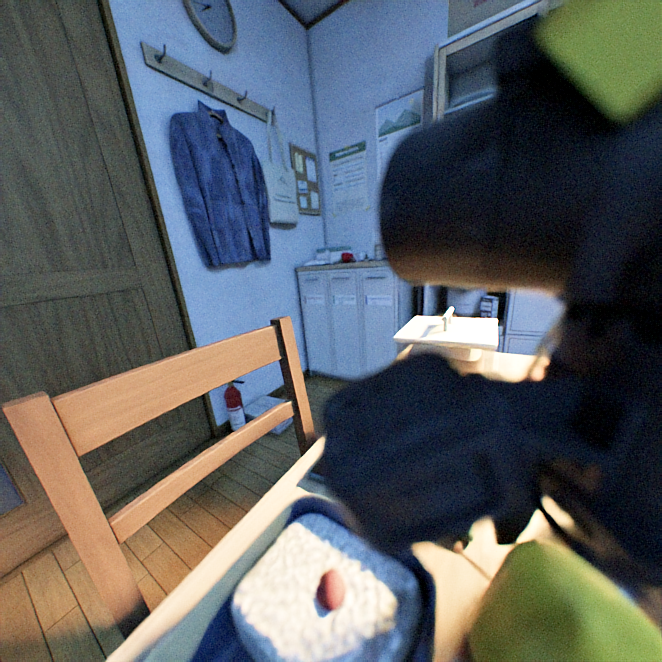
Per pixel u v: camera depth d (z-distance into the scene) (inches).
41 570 34.97
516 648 4.21
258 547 6.62
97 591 32.02
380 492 2.40
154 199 43.82
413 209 3.55
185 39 45.76
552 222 2.59
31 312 34.39
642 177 2.06
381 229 4.04
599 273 2.45
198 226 48.00
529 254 2.90
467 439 2.18
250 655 5.95
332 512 7.41
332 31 66.80
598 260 2.42
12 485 34.69
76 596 31.72
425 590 5.83
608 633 3.99
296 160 70.77
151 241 44.95
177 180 46.87
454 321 19.53
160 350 47.99
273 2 60.24
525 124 2.62
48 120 34.02
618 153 2.12
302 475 10.91
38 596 32.09
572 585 4.47
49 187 34.65
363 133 70.03
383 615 5.31
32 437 10.90
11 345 33.25
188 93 47.00
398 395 3.12
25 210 33.14
